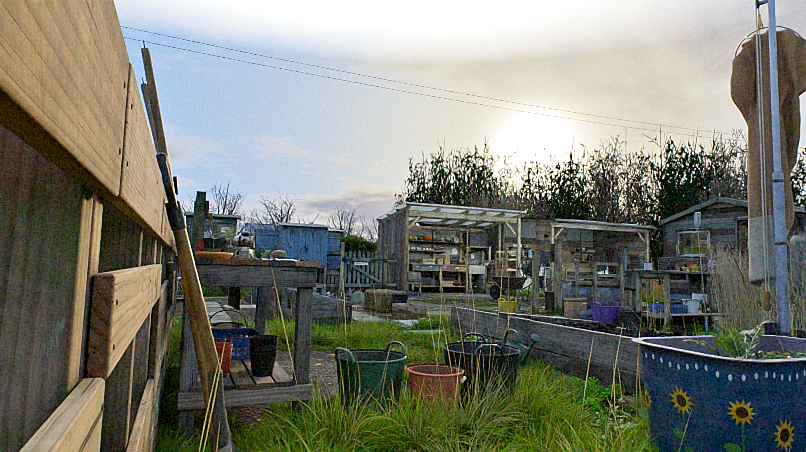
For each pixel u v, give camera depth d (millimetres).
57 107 226
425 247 15492
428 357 4335
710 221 11598
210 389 1353
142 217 719
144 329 1411
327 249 13072
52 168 395
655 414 1916
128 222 940
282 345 4755
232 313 7661
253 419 2548
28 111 192
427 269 14807
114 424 909
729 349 1858
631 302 9689
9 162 385
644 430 2211
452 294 14630
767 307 2559
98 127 329
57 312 390
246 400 2197
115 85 388
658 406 1902
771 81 2646
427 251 15482
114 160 408
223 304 9199
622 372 3310
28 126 208
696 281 7445
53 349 387
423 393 2523
